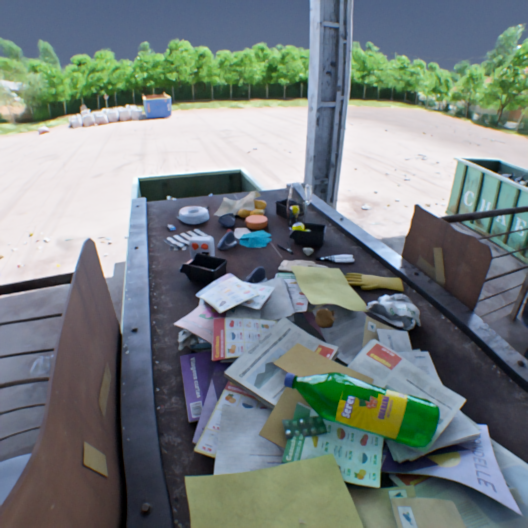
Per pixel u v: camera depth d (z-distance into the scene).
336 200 9.217
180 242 1.710
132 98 44.174
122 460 0.744
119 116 31.192
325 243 1.716
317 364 0.864
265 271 1.393
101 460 0.569
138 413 0.816
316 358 0.886
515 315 2.365
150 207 2.166
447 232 1.251
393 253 1.549
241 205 2.080
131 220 1.890
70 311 0.628
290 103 43.364
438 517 0.510
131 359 0.977
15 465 0.698
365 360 0.872
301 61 47.422
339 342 1.031
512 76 34.148
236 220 1.981
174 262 1.544
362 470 0.621
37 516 0.358
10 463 0.702
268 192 2.440
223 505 0.534
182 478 0.702
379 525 0.507
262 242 1.699
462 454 0.634
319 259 1.553
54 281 1.100
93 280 0.873
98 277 0.939
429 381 0.786
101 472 0.545
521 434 0.764
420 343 1.083
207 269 1.335
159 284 1.385
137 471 0.674
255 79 45.488
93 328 0.788
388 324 1.168
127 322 1.123
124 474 0.715
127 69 42.680
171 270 1.482
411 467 0.635
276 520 0.512
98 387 0.722
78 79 41.249
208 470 0.725
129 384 0.896
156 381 0.951
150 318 1.169
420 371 0.812
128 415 0.809
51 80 38.961
